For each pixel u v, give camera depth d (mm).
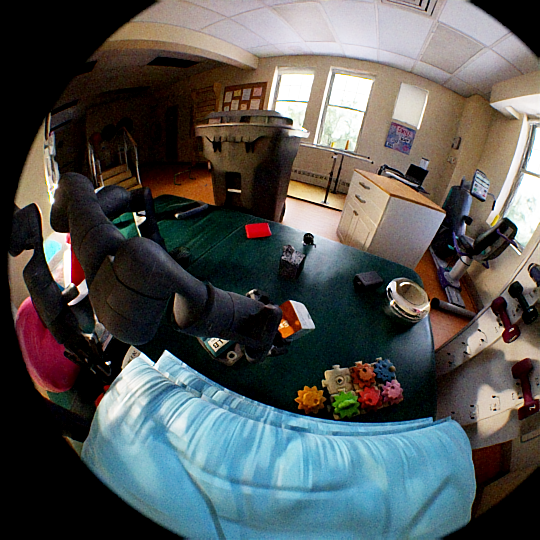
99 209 119
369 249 1381
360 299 686
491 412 275
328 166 3272
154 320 119
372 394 378
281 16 712
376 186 1248
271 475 64
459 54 589
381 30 790
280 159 1208
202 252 717
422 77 1631
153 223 518
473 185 1358
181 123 3298
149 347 353
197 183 2839
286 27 986
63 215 86
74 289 115
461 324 1305
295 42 1432
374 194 1279
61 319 77
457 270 1521
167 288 125
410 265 1570
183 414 92
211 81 2461
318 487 59
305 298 643
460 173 2131
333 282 732
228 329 207
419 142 2437
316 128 2868
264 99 2672
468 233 2080
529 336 288
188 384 182
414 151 2572
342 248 943
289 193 2836
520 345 316
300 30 1068
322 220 2325
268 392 372
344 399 368
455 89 1451
